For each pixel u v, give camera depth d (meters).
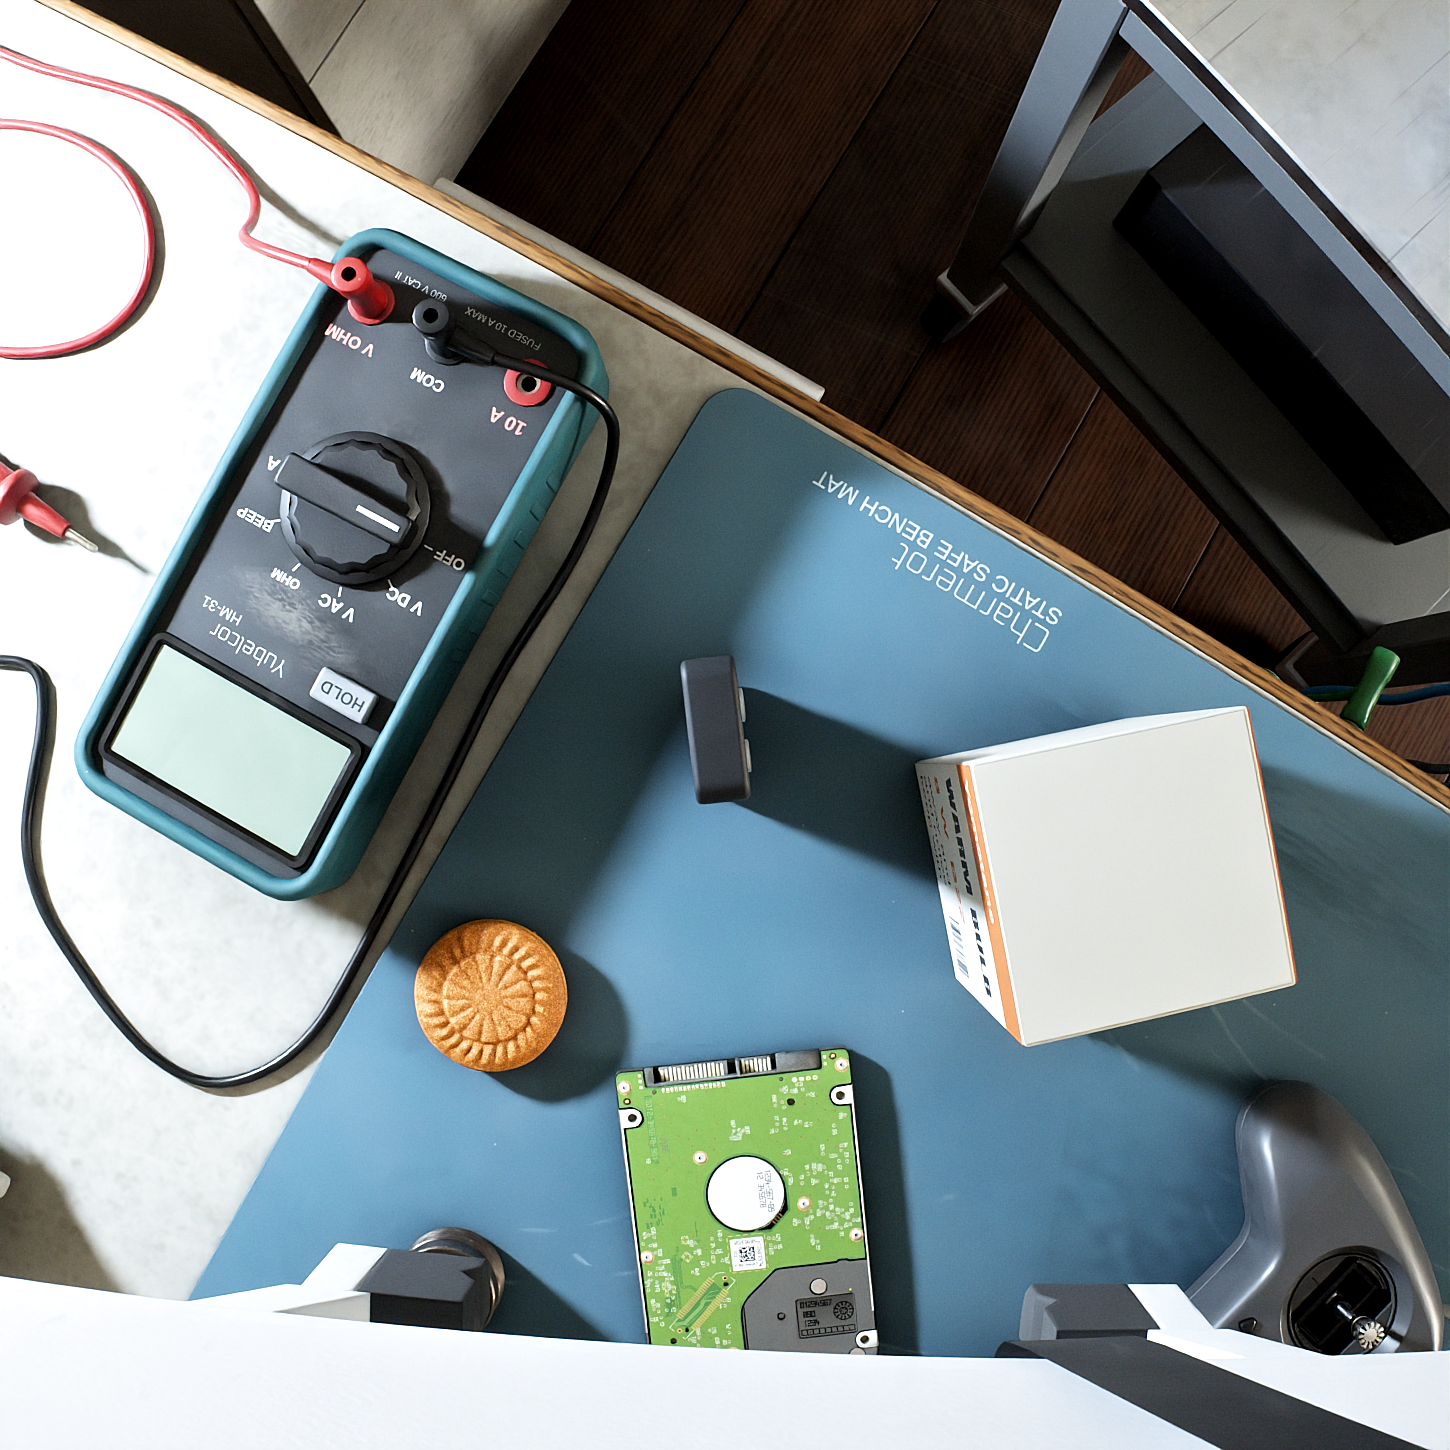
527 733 0.513
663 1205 0.502
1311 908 0.508
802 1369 0.105
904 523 0.512
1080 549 1.253
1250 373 1.027
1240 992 0.383
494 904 0.512
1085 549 1.253
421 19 0.949
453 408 0.480
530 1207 0.510
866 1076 0.509
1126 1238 0.506
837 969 0.510
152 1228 0.513
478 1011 0.498
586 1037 0.511
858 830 0.511
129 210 0.521
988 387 1.256
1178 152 0.937
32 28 0.523
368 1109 0.511
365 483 0.474
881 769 0.511
